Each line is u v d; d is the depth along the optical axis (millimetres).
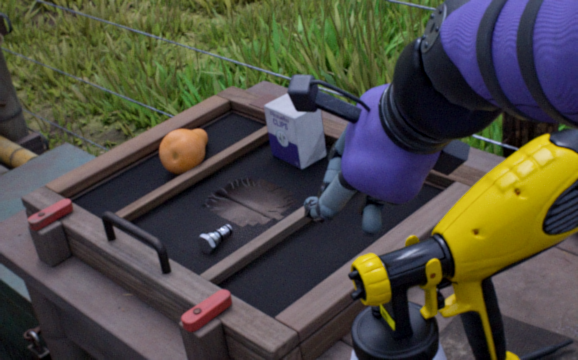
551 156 810
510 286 1065
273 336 963
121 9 4518
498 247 810
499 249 811
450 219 829
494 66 444
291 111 1276
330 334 1008
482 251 811
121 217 1220
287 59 3538
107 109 3542
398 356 823
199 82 3678
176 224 1222
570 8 363
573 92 369
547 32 379
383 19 3874
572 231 831
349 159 656
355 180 655
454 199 1140
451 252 818
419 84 567
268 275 1095
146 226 1228
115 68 3816
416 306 880
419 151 621
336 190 682
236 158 1343
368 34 2848
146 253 1131
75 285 1188
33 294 1342
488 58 443
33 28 4561
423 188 1233
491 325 879
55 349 1395
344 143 717
